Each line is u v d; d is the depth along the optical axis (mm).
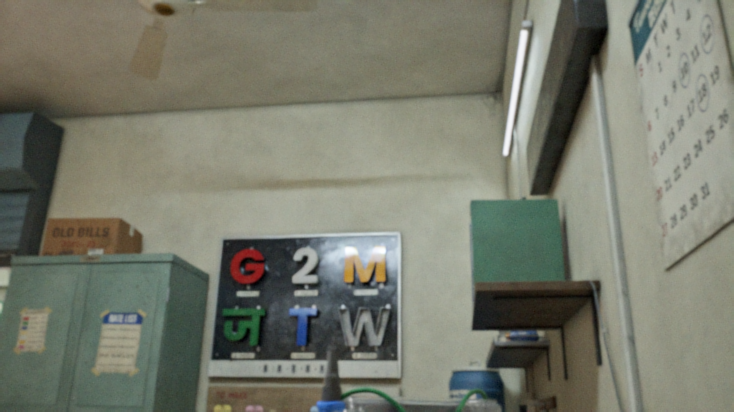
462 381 2938
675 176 828
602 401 1320
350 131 3800
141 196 3860
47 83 3719
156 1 2360
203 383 3416
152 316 3048
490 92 3737
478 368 2946
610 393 1246
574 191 1557
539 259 1655
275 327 3430
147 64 2810
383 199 3622
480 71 3516
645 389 1007
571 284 1310
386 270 3447
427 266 3452
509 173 3405
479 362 3023
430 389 3234
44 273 3215
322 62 3455
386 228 3560
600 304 1310
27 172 3742
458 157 3641
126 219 3822
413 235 3523
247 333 3434
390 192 3630
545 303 1461
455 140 3680
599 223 1296
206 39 3263
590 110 1346
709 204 719
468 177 3591
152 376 2953
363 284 3439
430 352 3296
